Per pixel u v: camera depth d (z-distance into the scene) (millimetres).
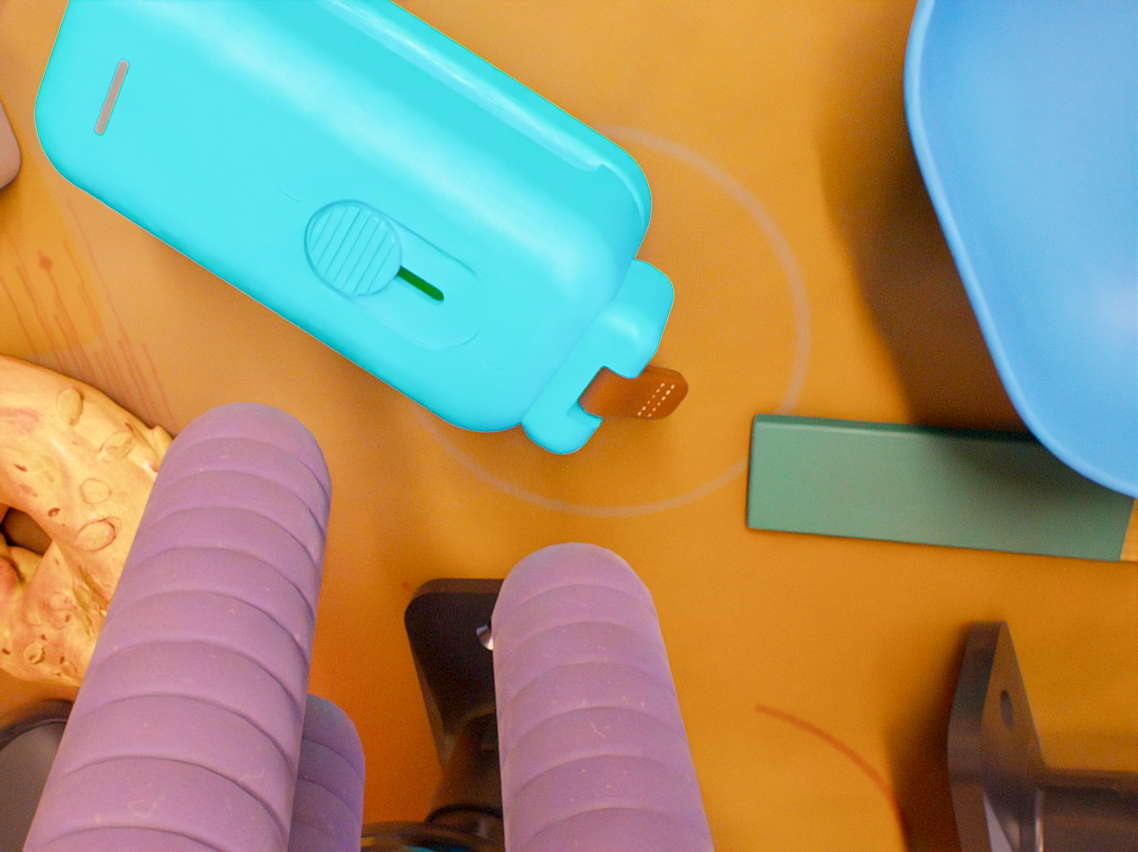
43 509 275
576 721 106
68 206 267
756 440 242
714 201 224
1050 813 235
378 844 232
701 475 255
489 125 202
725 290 232
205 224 205
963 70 187
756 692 279
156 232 211
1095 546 231
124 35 192
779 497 247
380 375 213
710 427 248
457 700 295
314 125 190
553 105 221
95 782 78
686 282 234
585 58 218
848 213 218
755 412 244
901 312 224
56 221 270
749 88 212
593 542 271
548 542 275
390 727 320
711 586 268
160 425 291
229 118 194
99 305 278
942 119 180
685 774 105
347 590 300
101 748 81
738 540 260
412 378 209
